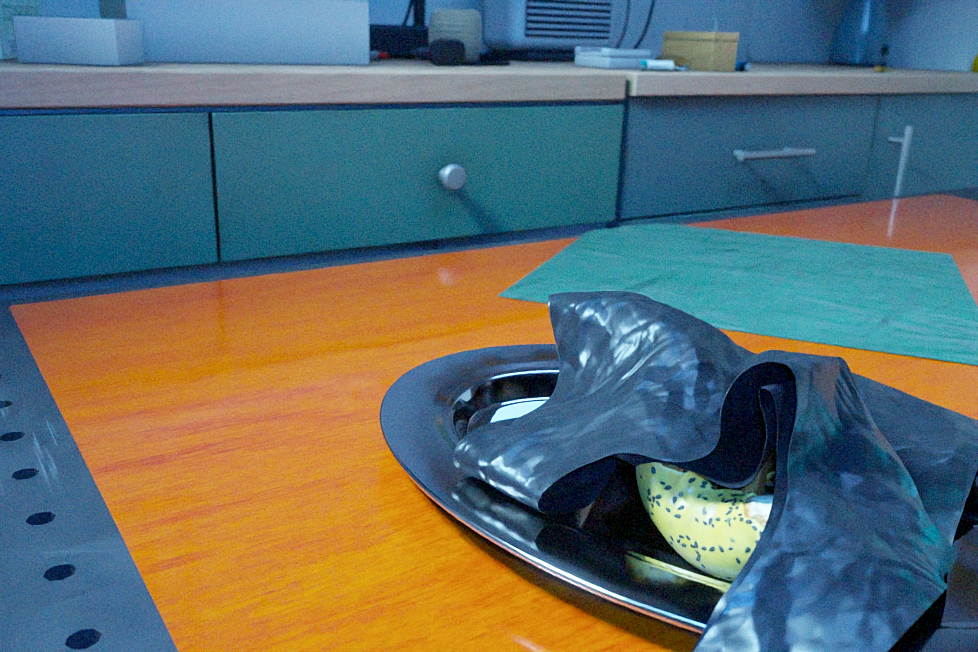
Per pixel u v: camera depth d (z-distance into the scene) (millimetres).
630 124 1210
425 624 354
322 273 847
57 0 1233
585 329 489
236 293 775
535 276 859
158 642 339
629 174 1235
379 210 1036
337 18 1073
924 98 1554
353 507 438
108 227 879
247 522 422
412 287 812
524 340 684
